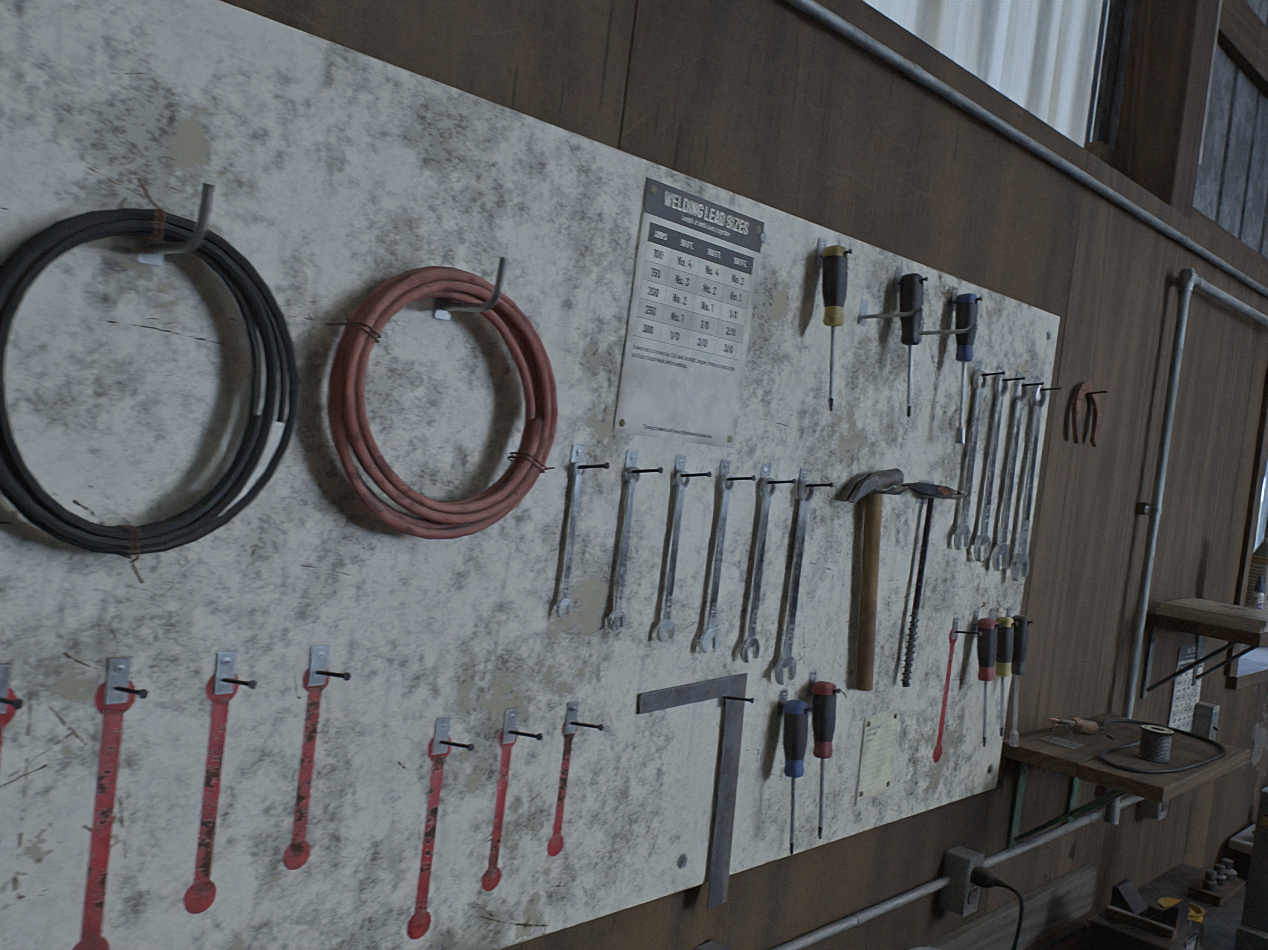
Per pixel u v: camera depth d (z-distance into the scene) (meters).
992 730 2.093
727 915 1.594
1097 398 2.294
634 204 1.272
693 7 1.339
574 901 1.328
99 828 0.912
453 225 1.098
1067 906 2.464
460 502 1.104
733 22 1.393
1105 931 2.284
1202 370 2.783
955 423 1.860
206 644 0.962
